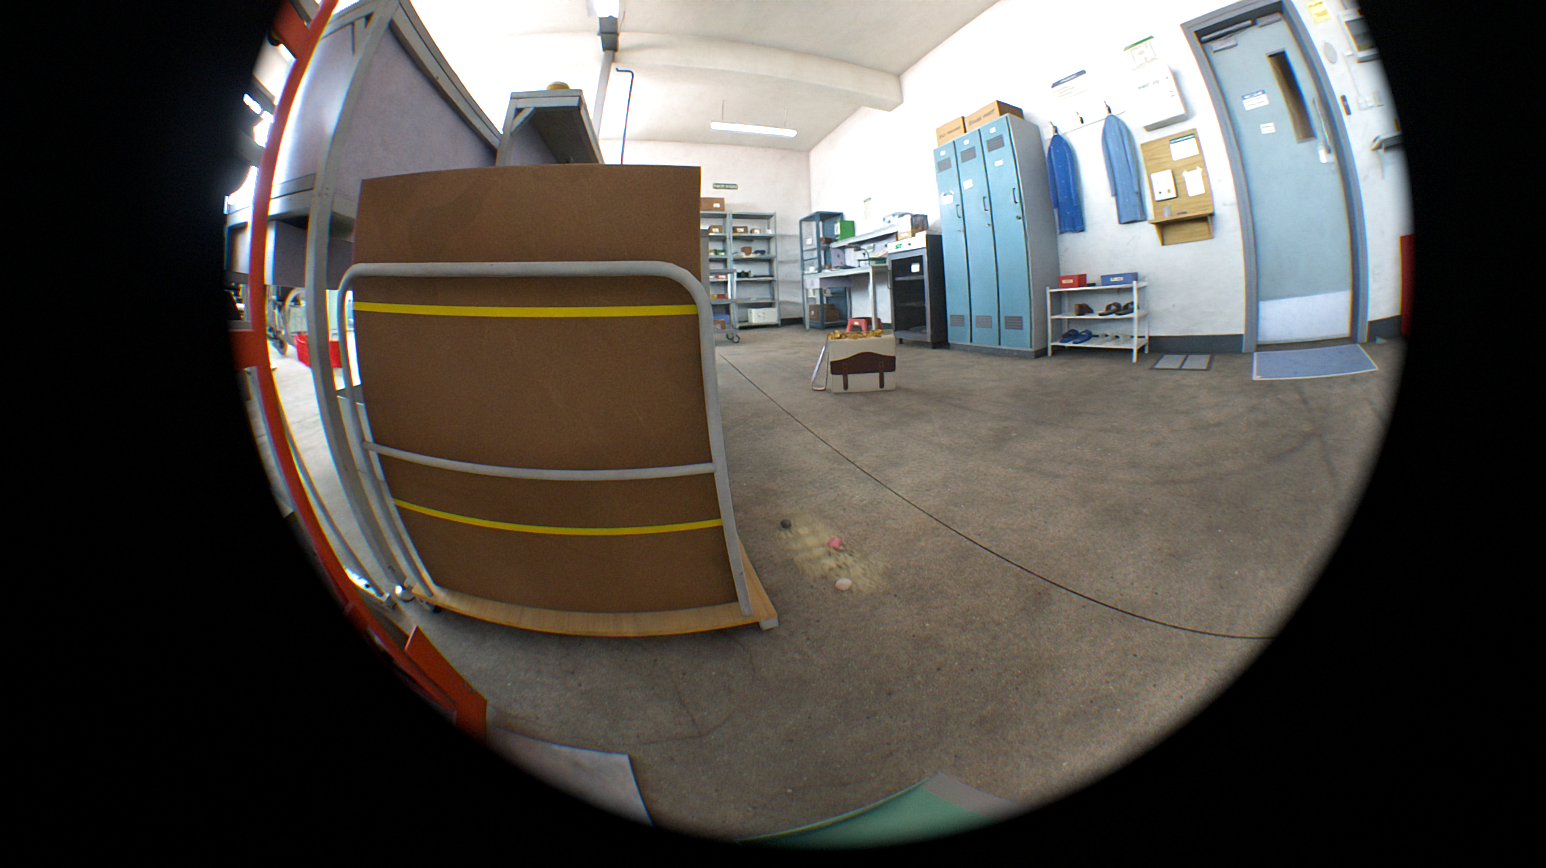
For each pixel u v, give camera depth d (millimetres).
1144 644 151
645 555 385
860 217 5307
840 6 3013
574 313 401
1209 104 1261
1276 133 885
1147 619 200
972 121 2803
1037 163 2509
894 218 4559
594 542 358
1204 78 1242
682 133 5658
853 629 403
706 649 339
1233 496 328
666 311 452
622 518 384
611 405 407
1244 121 1114
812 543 680
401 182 286
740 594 395
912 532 691
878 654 336
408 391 267
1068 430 1069
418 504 227
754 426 1500
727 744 142
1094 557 425
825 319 5474
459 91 625
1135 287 1690
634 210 446
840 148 5828
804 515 806
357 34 175
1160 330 1710
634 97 4299
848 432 1398
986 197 2663
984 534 628
